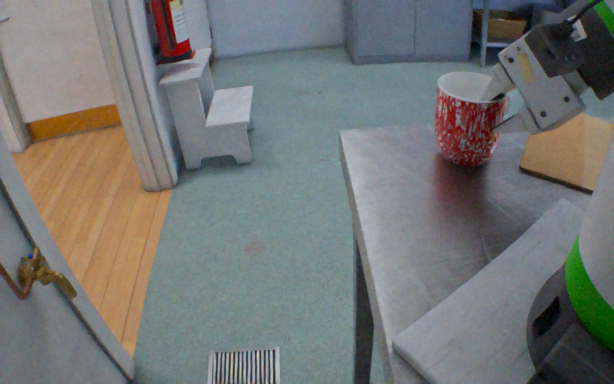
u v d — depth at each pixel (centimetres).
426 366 29.1
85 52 226.6
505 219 42.2
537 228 39.0
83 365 96.2
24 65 223.7
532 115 41.0
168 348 132.9
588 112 240.4
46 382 76.9
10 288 71.6
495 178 47.7
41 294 83.6
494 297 33.3
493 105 43.5
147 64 169.6
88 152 238.6
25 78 229.5
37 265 74.7
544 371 21.3
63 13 208.0
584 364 20.3
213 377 123.7
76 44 222.2
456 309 32.8
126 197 199.7
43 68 227.8
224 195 195.4
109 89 244.5
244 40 330.2
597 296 21.4
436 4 276.5
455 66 297.8
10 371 64.8
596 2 25.9
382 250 40.4
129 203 195.8
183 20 176.2
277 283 153.6
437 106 48.0
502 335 30.3
